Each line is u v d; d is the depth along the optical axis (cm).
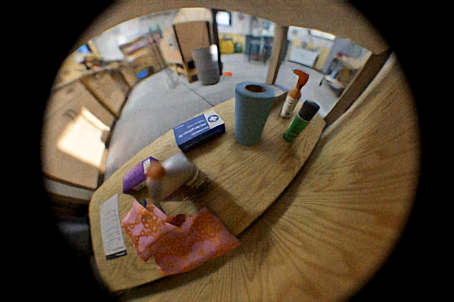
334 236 7.4
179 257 17.1
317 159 40.2
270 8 12.2
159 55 216.9
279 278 7.4
